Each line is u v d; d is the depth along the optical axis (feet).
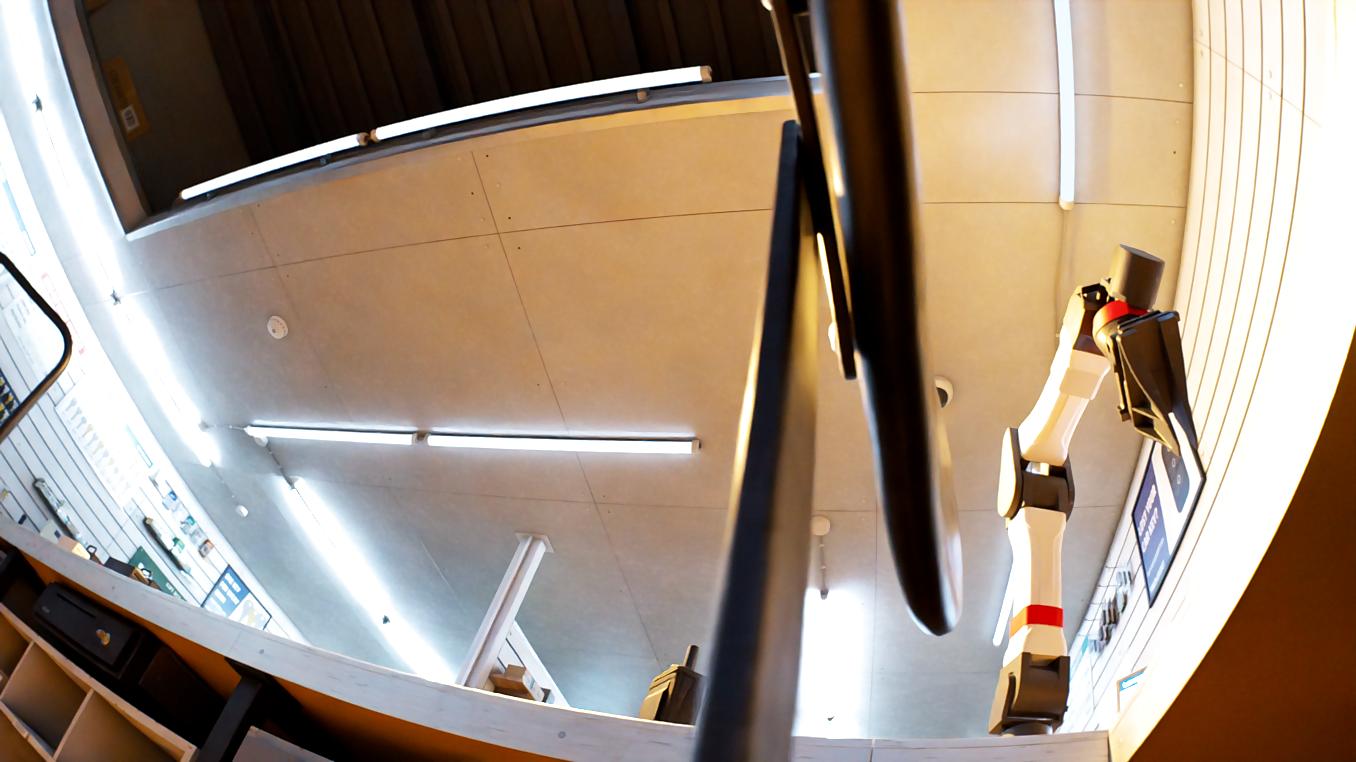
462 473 10.258
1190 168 5.101
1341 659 0.974
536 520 10.478
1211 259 4.911
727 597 0.364
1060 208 5.819
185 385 11.138
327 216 8.000
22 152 8.756
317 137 14.428
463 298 8.254
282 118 13.808
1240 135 3.924
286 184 7.840
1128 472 7.329
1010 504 2.704
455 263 7.971
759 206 6.682
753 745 0.299
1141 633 6.392
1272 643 0.993
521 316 8.204
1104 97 5.054
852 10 0.449
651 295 7.601
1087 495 7.699
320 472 11.378
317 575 13.968
